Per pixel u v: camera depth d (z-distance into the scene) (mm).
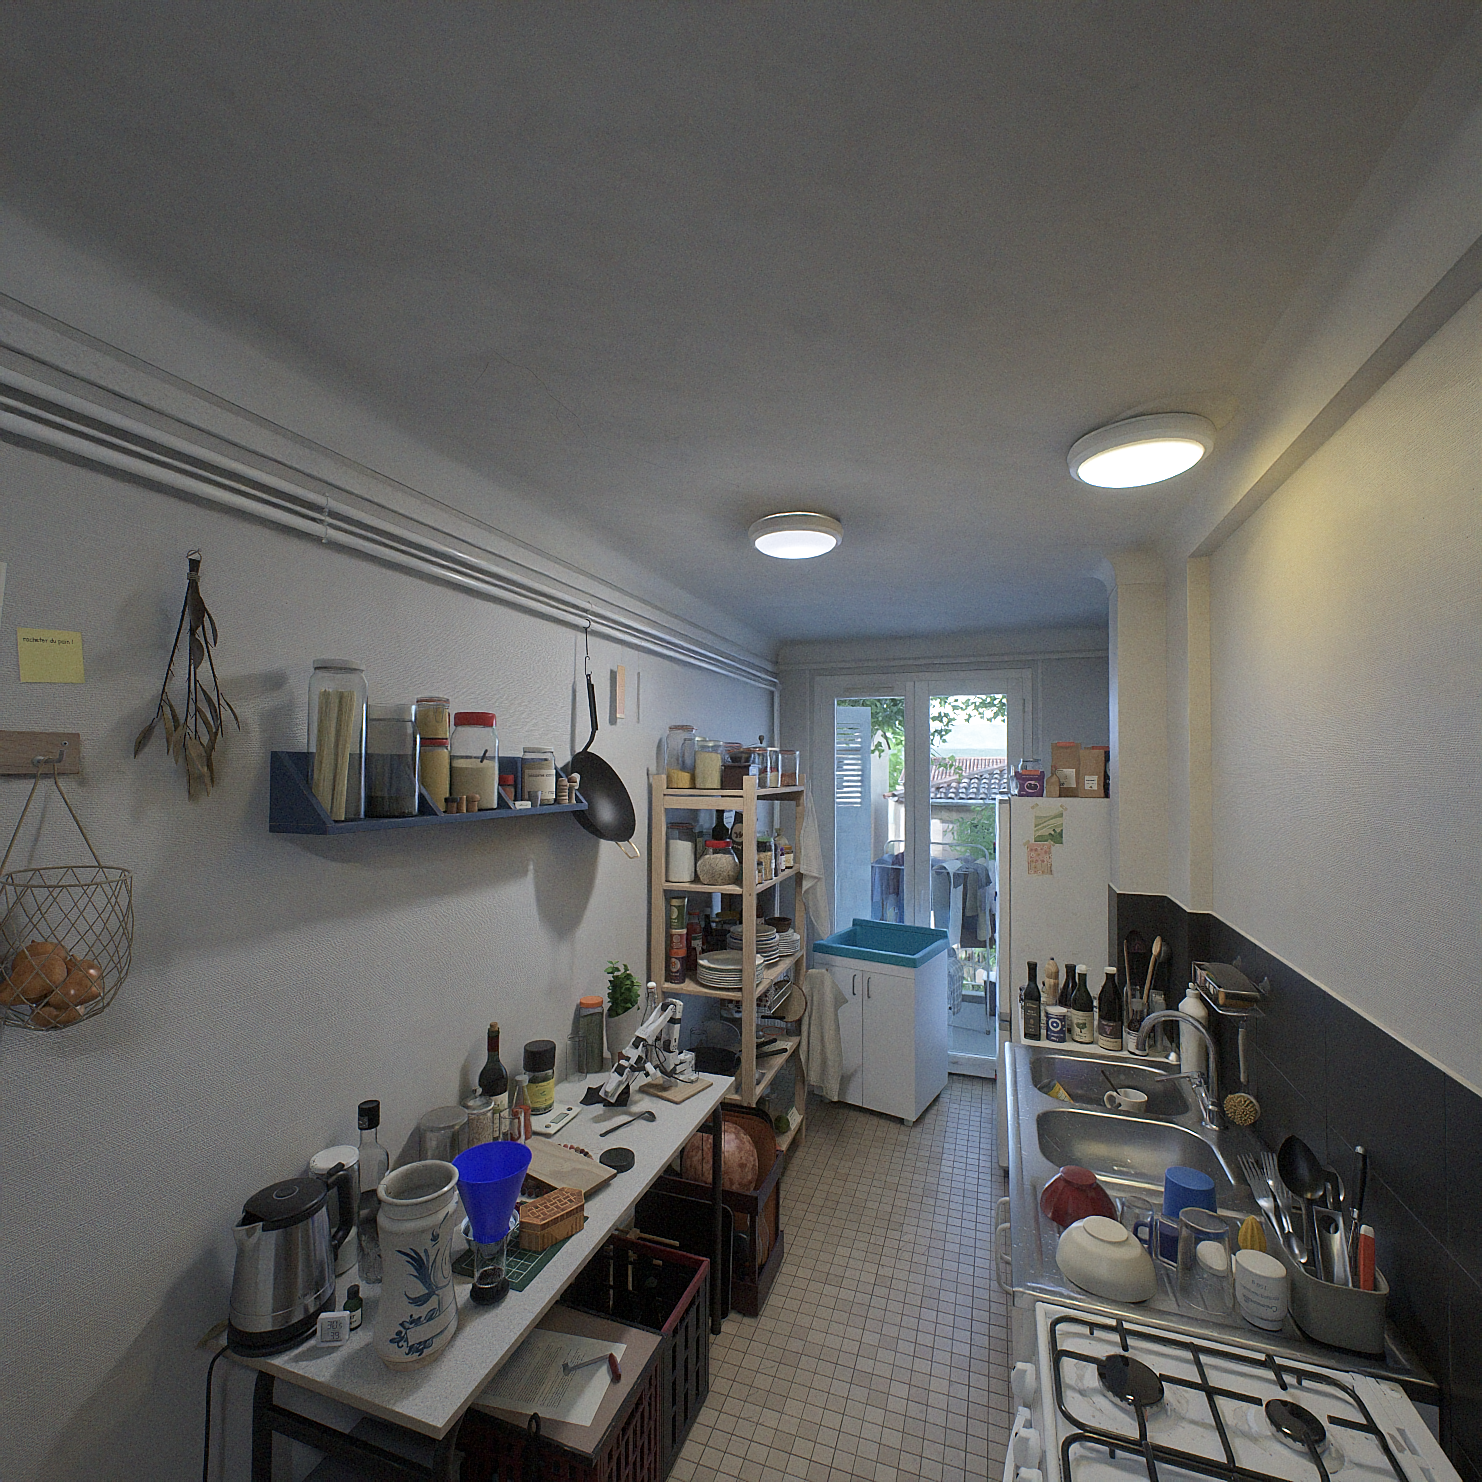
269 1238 1227
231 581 1304
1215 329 1254
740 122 855
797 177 935
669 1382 1802
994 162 910
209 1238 1263
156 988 1185
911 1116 3506
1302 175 928
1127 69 788
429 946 1755
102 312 1111
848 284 1142
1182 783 2302
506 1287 1353
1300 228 1019
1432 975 1090
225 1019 1291
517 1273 1411
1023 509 2133
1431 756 1090
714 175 932
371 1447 1192
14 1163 1013
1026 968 3067
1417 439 1123
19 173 934
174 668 1213
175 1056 1212
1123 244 1052
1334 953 1406
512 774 2041
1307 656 1523
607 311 1212
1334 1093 1386
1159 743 2517
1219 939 2099
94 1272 1103
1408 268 1022
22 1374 1021
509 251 1072
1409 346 1112
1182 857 2306
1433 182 914
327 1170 1398
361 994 1567
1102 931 2974
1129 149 890
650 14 733
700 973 2789
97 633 1109
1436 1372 1066
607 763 2452
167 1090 1200
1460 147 862
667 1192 2410
